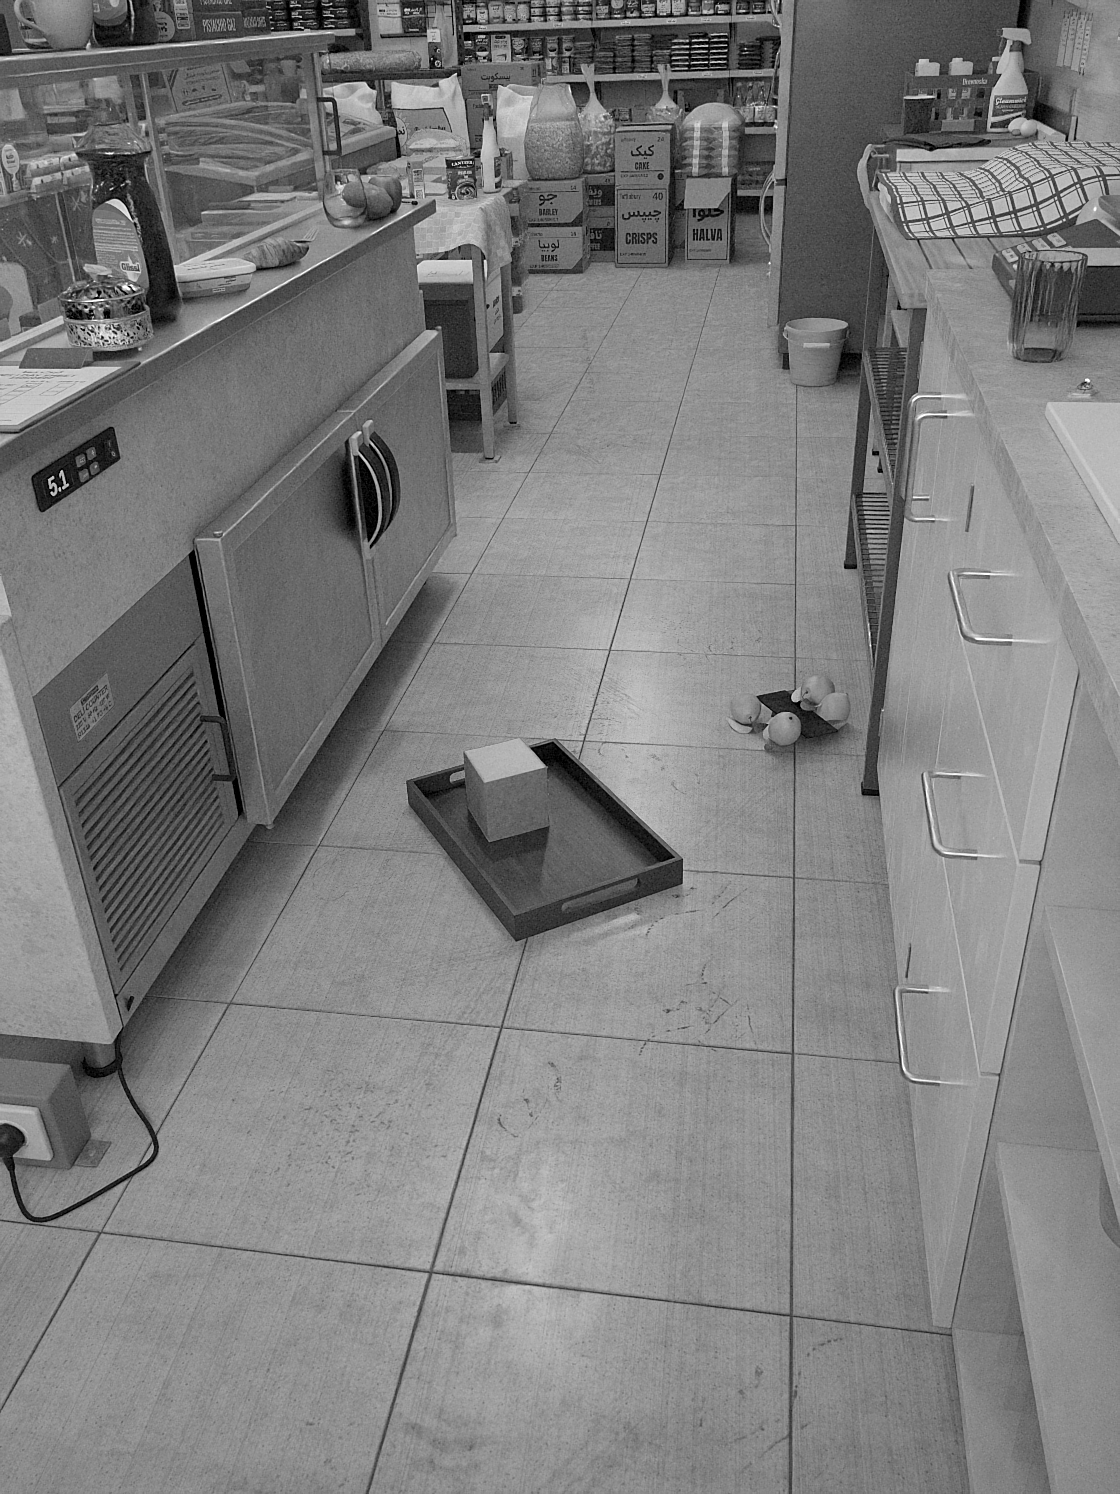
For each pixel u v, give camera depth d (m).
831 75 4.314
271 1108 1.669
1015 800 0.990
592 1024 1.785
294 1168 1.581
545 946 1.936
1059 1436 0.875
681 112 6.991
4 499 1.344
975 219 2.248
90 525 1.517
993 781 1.086
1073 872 0.953
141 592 1.650
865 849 2.126
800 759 2.383
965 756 1.240
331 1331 1.384
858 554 2.738
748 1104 1.647
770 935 1.940
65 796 1.491
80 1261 1.473
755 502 3.599
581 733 2.496
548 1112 1.646
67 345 1.626
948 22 4.183
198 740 1.844
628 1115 1.638
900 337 3.291
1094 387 1.222
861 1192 1.519
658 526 3.461
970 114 3.827
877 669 2.142
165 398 1.686
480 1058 1.735
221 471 1.869
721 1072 1.698
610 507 3.604
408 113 6.700
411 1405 1.307
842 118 4.373
